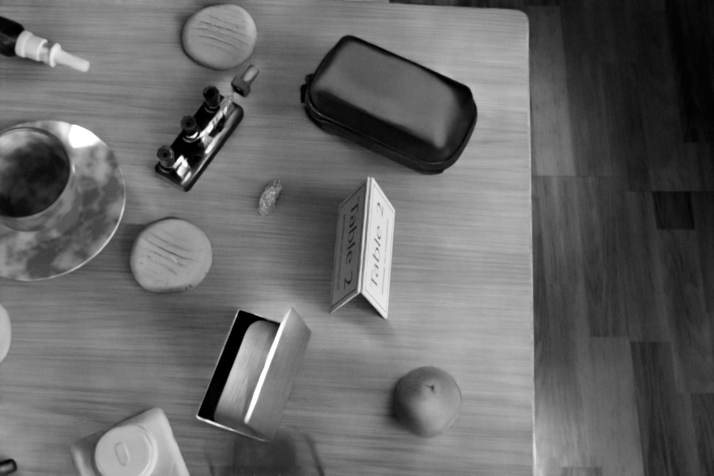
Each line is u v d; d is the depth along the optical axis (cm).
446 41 96.1
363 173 91.0
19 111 92.5
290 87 94.0
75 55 94.7
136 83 93.8
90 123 92.2
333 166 91.2
